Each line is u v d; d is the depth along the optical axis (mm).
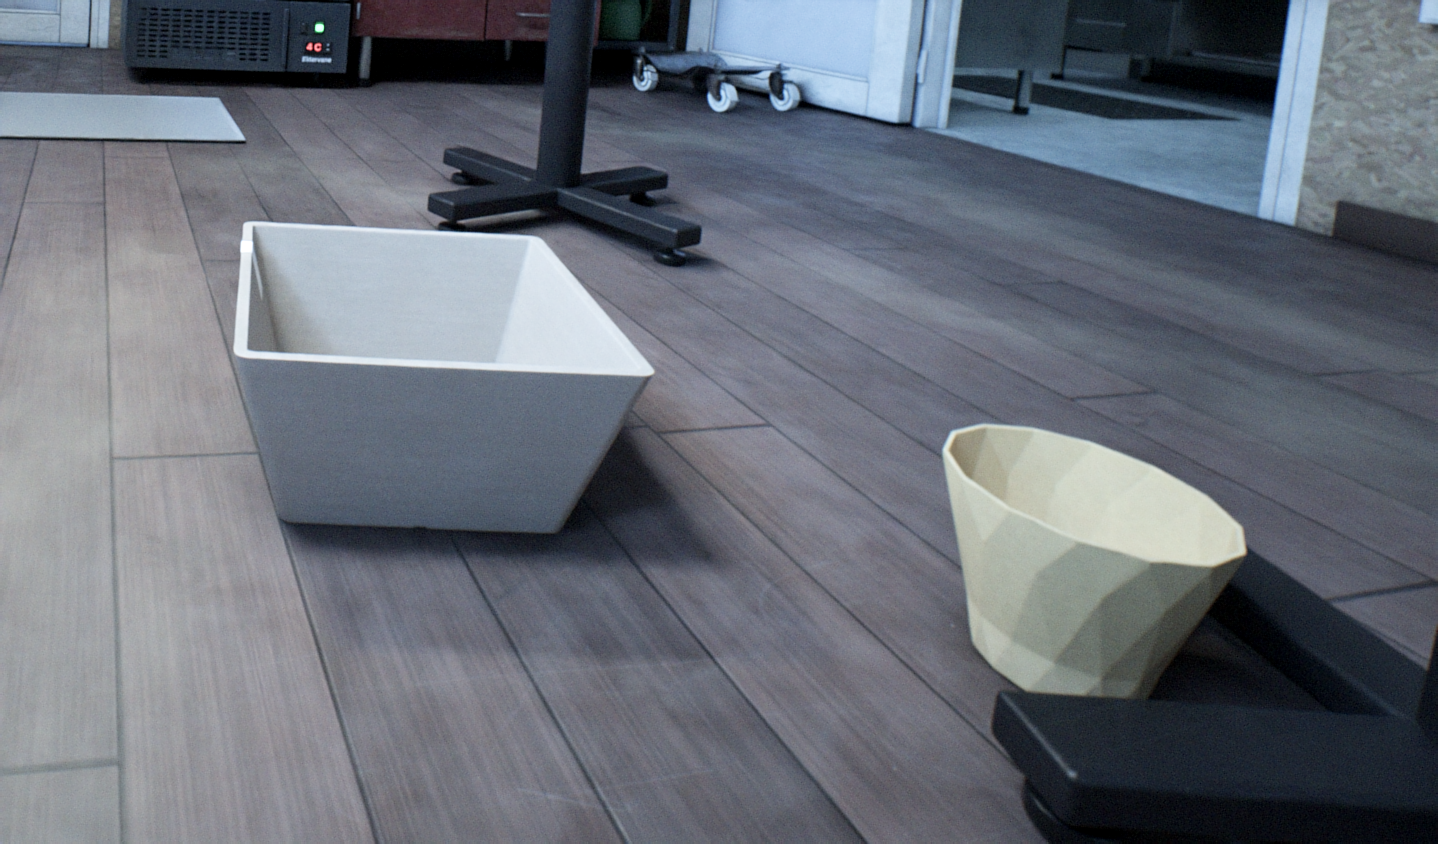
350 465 681
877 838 459
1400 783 430
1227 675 575
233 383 915
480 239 940
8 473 741
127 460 771
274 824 455
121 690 534
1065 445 632
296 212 1482
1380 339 1150
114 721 512
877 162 2064
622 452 824
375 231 939
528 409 662
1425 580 674
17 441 788
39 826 446
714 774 495
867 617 622
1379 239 1556
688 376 979
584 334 763
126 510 704
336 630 592
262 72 2853
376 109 2372
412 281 931
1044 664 547
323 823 457
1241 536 523
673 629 606
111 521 690
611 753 507
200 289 1148
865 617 622
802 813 473
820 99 2736
